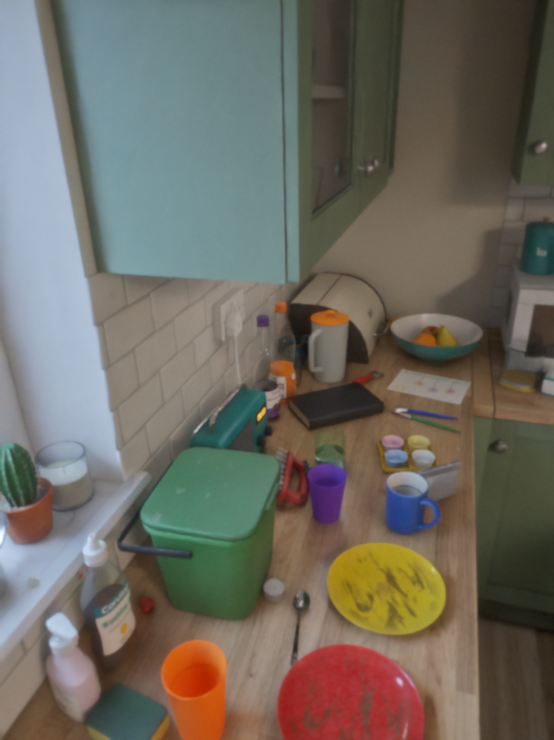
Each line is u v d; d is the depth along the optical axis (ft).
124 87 2.345
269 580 3.181
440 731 2.446
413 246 6.591
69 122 2.479
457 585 3.175
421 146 6.106
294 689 2.597
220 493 2.935
